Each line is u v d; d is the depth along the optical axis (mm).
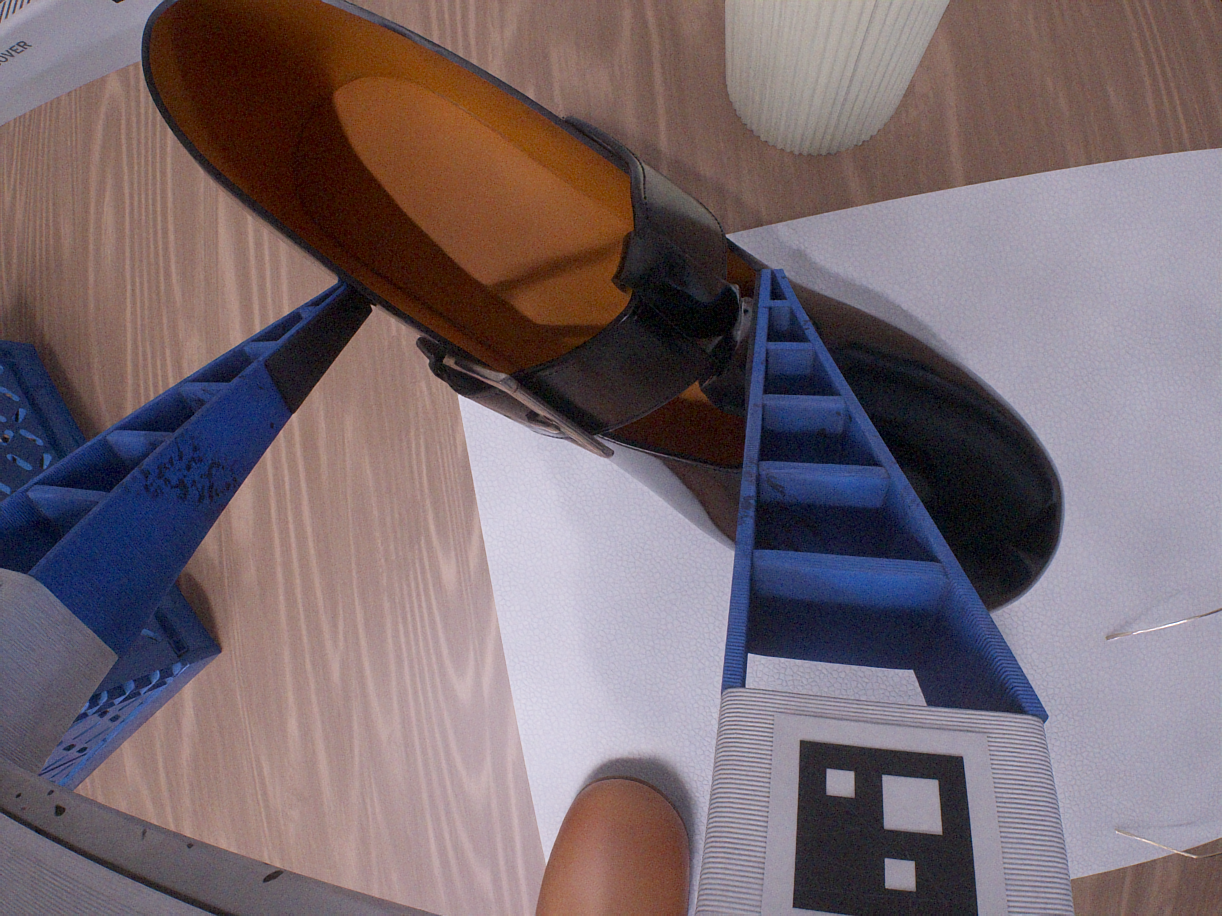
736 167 324
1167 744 288
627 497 333
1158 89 285
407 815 363
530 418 138
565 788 342
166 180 384
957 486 163
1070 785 297
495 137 171
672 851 306
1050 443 297
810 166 318
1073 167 295
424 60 155
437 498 355
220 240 377
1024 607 300
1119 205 288
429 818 360
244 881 55
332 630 368
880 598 69
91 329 396
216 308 378
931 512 164
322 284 365
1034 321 297
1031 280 297
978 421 167
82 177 397
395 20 355
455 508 354
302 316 139
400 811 363
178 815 392
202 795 388
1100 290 291
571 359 117
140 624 98
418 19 352
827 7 203
